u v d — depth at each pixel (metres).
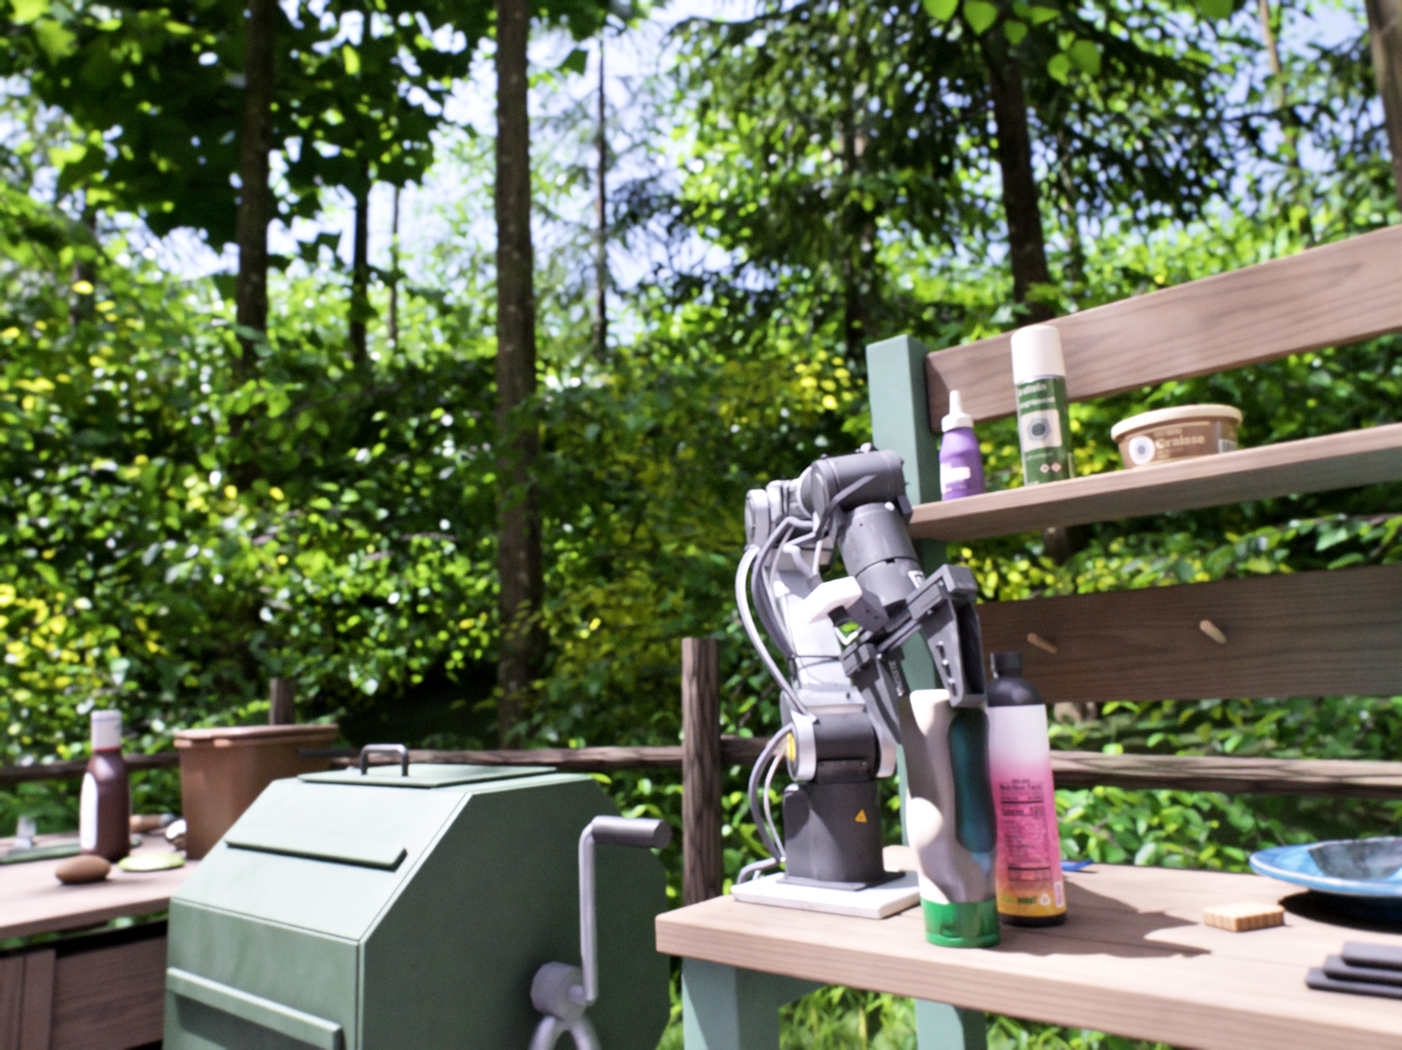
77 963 1.197
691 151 29.584
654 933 1.219
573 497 6.065
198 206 13.359
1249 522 7.954
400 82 15.385
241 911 1.084
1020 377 1.069
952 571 0.735
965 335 3.611
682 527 6.538
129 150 12.343
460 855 1.022
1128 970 0.633
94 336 4.228
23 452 10.892
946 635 0.729
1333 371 5.500
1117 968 0.639
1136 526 12.227
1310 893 0.824
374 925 0.940
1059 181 8.933
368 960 0.929
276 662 5.250
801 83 8.663
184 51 13.307
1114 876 0.928
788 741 0.920
